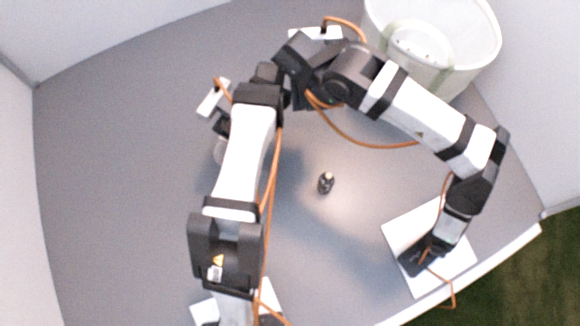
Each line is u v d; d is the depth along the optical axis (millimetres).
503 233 798
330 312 742
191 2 1019
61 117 933
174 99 946
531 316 1395
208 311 735
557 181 743
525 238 792
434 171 864
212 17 1060
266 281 761
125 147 893
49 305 690
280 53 465
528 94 756
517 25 699
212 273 418
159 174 865
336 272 775
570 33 569
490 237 795
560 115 672
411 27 591
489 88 900
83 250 789
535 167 815
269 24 1044
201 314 732
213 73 976
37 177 862
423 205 822
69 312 727
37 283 682
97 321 723
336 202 837
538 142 776
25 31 789
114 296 749
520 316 1400
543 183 799
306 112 927
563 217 1582
